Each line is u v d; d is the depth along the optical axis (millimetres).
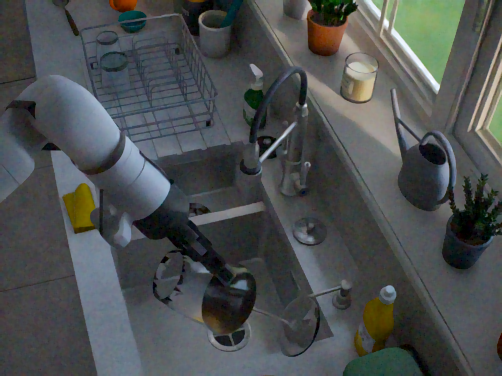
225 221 1690
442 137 1303
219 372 1361
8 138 736
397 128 1442
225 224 1698
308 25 1690
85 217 1585
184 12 2067
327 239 1606
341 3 1650
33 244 2661
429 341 1280
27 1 2210
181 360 1625
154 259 1704
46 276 2564
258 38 1898
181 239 884
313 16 1713
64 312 2464
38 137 797
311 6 1654
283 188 1685
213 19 2038
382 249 1408
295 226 1617
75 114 740
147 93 1883
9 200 2804
